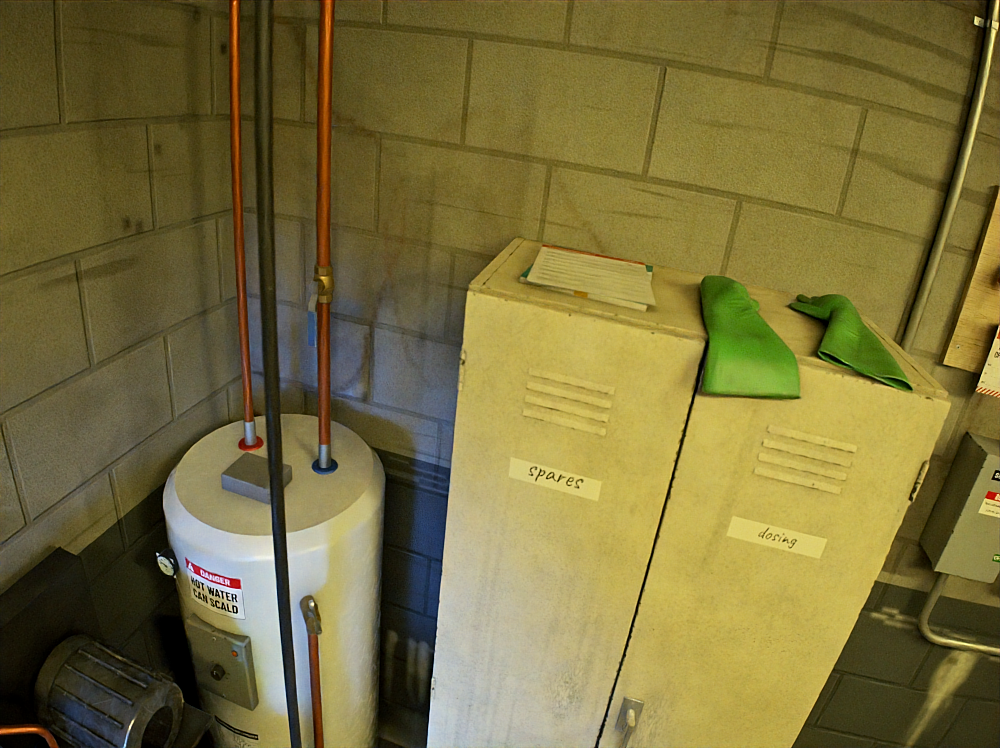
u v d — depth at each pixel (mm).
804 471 828
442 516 1562
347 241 1356
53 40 807
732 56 1025
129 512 1189
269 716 1194
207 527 1046
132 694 817
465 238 1279
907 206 1026
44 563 892
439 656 1152
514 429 929
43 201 860
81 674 821
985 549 1100
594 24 1068
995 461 1037
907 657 1347
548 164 1180
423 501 1561
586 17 1067
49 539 980
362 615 1261
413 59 1176
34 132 815
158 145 1090
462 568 1057
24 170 812
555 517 966
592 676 1067
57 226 897
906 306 1086
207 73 1181
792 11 971
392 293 1372
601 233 1200
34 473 929
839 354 794
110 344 1065
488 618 1082
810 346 841
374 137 1254
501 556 1024
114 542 1154
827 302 959
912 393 749
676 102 1079
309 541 1076
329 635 1180
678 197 1137
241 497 1129
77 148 904
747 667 972
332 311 1431
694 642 982
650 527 926
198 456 1226
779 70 1011
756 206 1104
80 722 791
